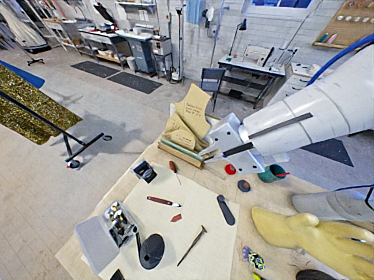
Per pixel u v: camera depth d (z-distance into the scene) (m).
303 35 1.668
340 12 1.383
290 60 1.928
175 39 2.552
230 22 1.930
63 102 2.291
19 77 0.977
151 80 2.993
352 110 0.089
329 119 0.098
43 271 0.903
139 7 2.412
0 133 1.752
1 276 0.881
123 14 2.450
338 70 0.100
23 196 1.227
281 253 0.387
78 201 1.213
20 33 3.684
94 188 1.299
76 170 1.424
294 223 0.262
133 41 2.560
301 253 0.372
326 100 0.097
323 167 1.553
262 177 0.527
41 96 1.129
